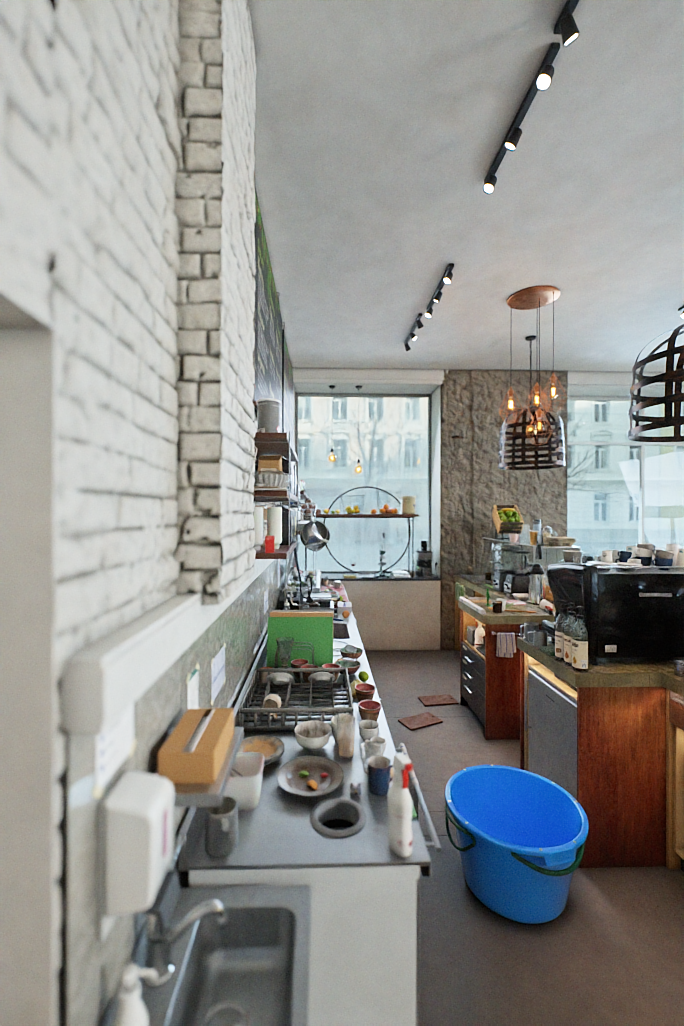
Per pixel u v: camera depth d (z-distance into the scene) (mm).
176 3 1220
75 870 704
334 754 1740
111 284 854
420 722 3838
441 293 3757
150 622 914
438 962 1806
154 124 1068
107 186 821
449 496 5927
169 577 1175
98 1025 779
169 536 1170
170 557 1189
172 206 1206
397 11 1697
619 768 2294
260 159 2410
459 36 1785
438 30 1763
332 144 2310
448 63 1893
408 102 2073
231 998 998
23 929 657
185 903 1098
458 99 2057
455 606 5907
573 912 2033
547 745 2624
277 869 1195
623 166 2452
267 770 1631
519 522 5215
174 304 1235
